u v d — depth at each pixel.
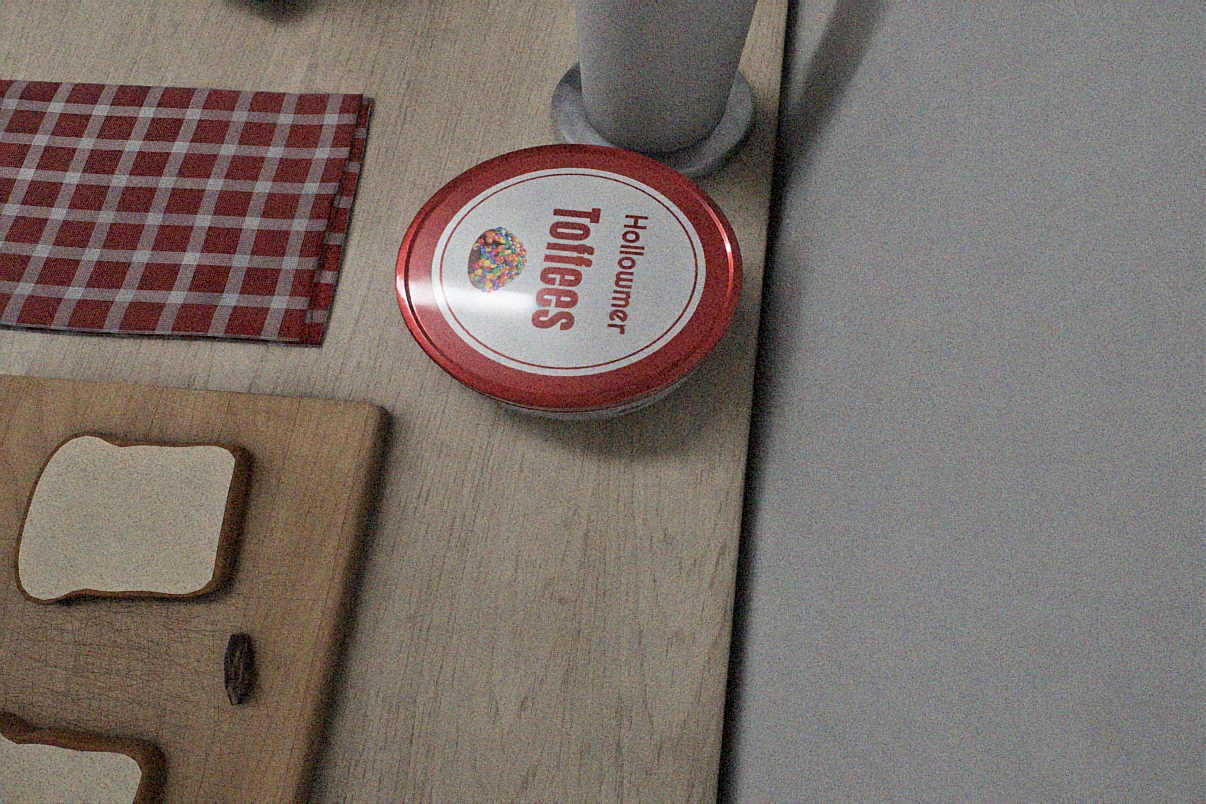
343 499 0.374
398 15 0.506
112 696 0.344
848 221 0.300
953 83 0.210
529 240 0.361
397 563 0.383
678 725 0.356
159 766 0.330
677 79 0.370
